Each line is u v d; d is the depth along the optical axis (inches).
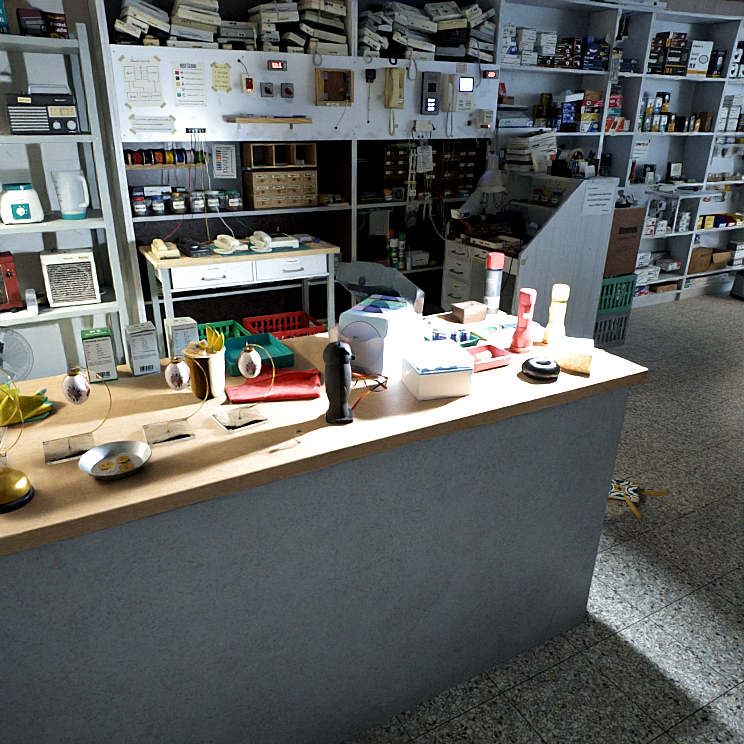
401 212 157.56
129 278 127.95
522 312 65.61
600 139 168.73
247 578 49.16
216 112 119.43
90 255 112.28
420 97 138.79
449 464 55.82
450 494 57.30
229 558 47.61
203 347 53.83
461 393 56.46
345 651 57.88
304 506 49.37
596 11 161.61
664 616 78.55
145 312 126.31
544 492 64.11
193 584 46.85
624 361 65.03
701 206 214.15
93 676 45.46
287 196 135.84
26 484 40.66
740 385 146.03
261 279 118.53
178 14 110.56
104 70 108.40
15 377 128.05
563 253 138.48
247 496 46.37
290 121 121.52
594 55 158.52
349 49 128.41
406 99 137.34
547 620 73.20
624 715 65.47
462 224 151.02
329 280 125.67
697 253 208.08
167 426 49.00
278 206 135.56
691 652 73.24
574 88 170.06
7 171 114.73
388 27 130.39
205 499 43.32
